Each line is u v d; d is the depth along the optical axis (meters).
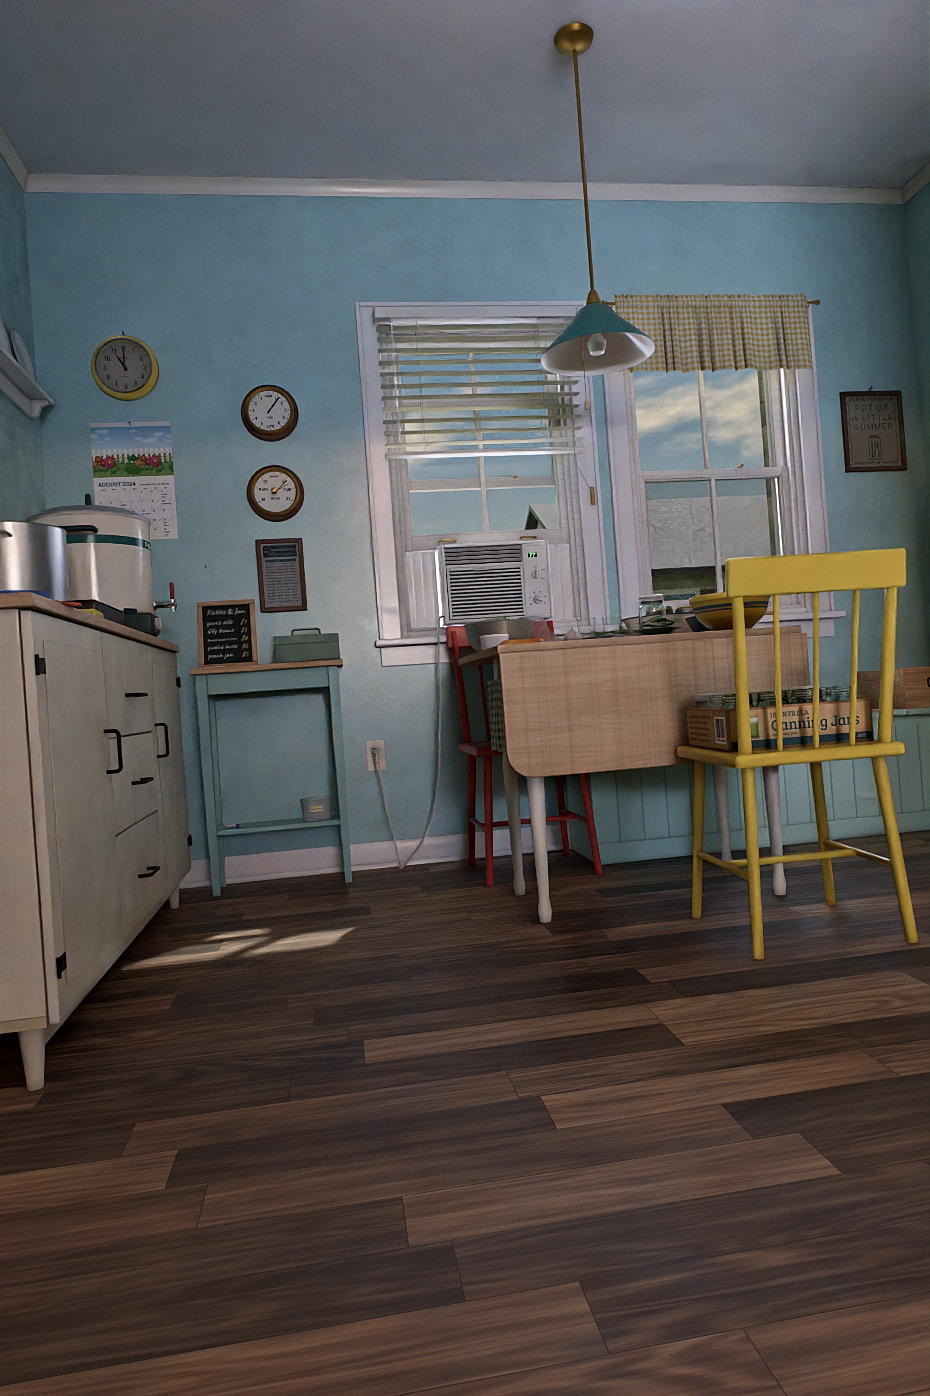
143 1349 0.873
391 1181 1.143
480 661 2.797
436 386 3.288
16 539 2.083
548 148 3.178
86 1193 1.168
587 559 3.399
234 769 3.201
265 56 2.626
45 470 3.120
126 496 3.155
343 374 3.286
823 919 2.178
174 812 2.650
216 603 3.188
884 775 1.974
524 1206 1.067
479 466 3.409
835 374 3.591
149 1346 0.877
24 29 2.457
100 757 1.870
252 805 3.209
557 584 3.449
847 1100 1.267
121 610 2.519
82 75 2.649
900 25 2.691
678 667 2.327
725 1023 1.578
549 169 3.307
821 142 3.263
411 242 3.334
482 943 2.187
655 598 2.580
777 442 3.624
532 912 2.452
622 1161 1.150
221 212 3.228
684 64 2.793
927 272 3.543
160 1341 0.883
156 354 3.185
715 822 3.094
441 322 3.307
